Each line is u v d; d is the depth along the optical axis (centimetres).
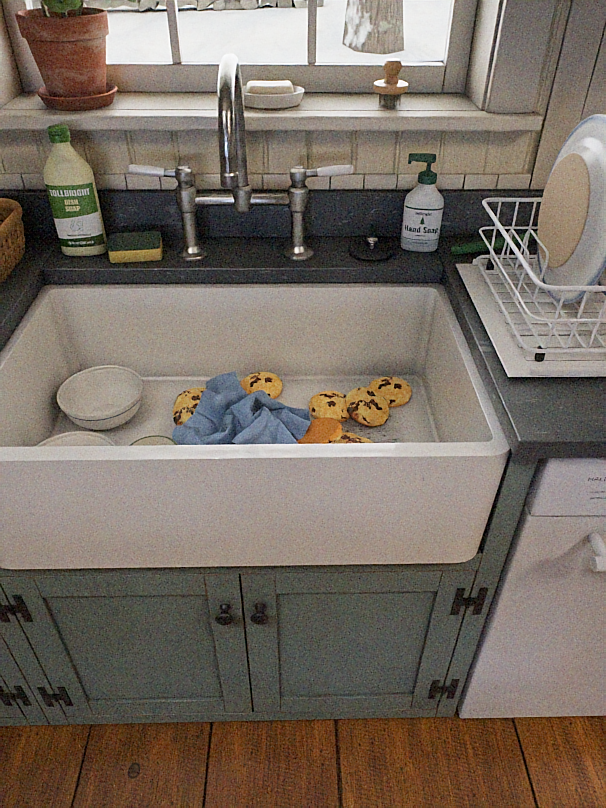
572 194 87.3
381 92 111.1
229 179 86.5
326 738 136.3
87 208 111.2
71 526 86.6
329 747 134.8
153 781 129.2
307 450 80.1
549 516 89.9
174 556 91.5
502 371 88.6
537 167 118.0
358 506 85.4
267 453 79.6
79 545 89.3
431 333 118.2
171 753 133.6
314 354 123.6
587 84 109.2
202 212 120.5
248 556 91.9
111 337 120.1
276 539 89.5
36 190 118.5
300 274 114.4
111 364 123.9
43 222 121.0
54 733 136.6
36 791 127.6
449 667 117.7
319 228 123.1
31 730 137.0
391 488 83.2
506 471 85.3
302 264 114.8
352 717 129.3
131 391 117.9
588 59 106.8
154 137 114.0
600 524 91.0
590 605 104.0
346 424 115.4
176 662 115.4
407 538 90.1
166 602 103.5
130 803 126.0
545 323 96.9
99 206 113.3
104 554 90.8
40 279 112.3
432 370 117.2
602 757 133.6
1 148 114.5
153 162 116.7
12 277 109.8
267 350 122.8
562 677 118.9
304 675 119.4
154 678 118.8
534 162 117.9
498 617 105.6
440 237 124.8
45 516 85.2
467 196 119.8
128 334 119.8
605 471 83.6
